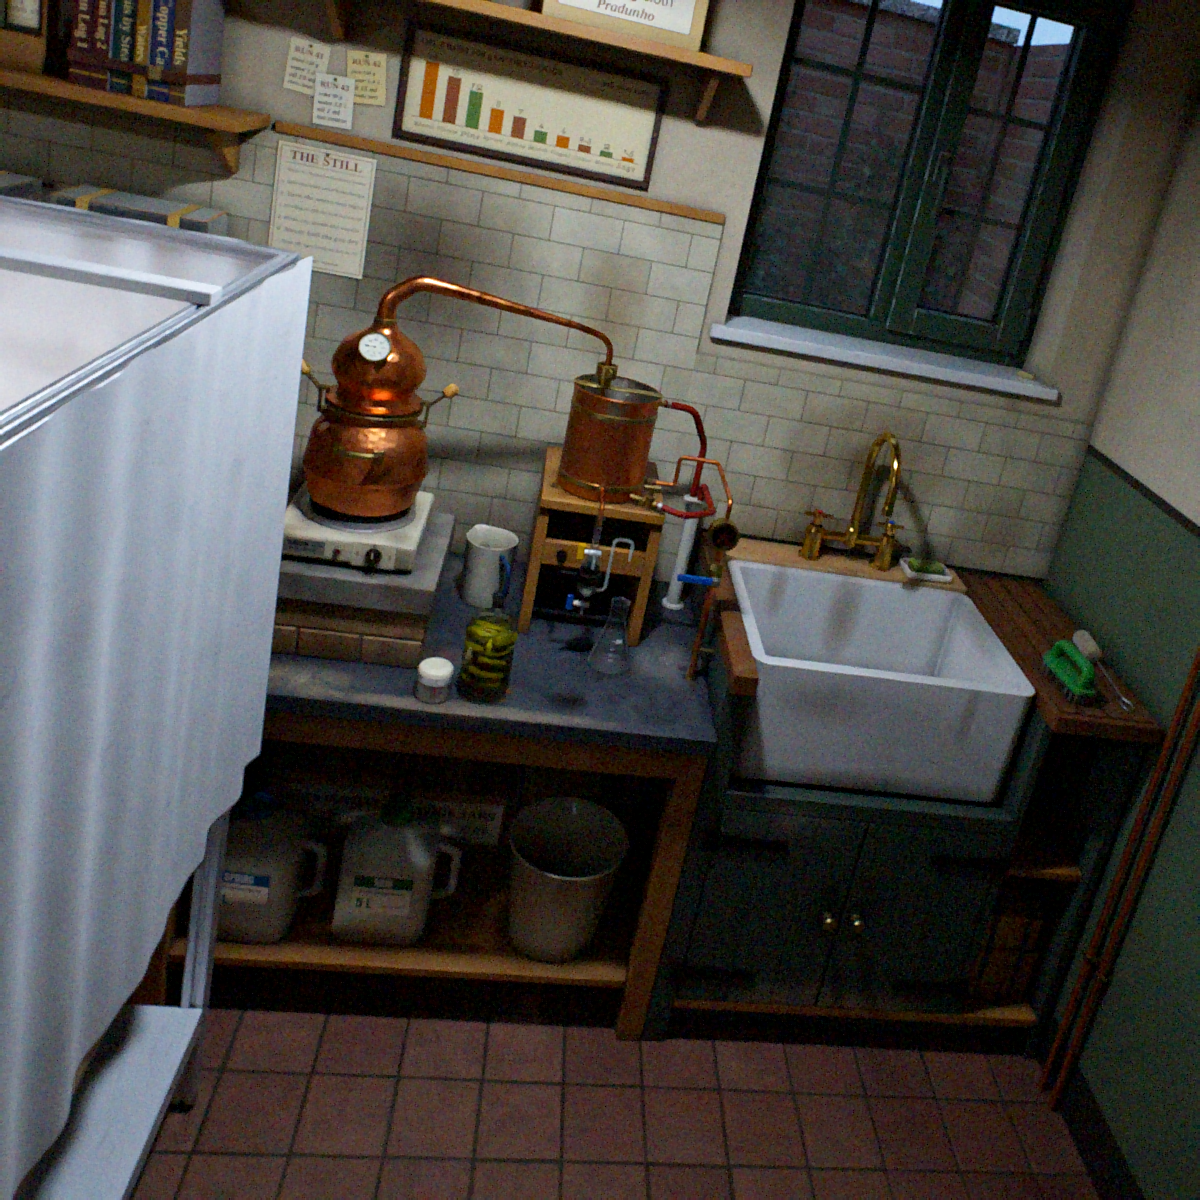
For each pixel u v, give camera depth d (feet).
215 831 5.606
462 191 7.308
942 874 7.190
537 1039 7.074
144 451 3.371
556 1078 6.835
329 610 6.318
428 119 7.152
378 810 7.674
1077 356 8.380
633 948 7.100
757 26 7.300
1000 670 7.460
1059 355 8.355
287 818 6.808
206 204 7.094
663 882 6.872
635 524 8.051
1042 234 8.466
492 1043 6.971
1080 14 7.998
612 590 8.068
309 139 7.069
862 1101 7.172
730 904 7.006
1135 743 7.118
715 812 6.777
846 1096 7.188
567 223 7.475
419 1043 6.853
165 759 4.081
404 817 6.860
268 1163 5.950
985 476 8.540
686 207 7.545
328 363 7.519
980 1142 7.076
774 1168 6.588
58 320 4.959
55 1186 4.910
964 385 8.312
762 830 6.870
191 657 4.231
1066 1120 7.356
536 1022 7.196
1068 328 8.299
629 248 7.590
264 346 4.522
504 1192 6.085
